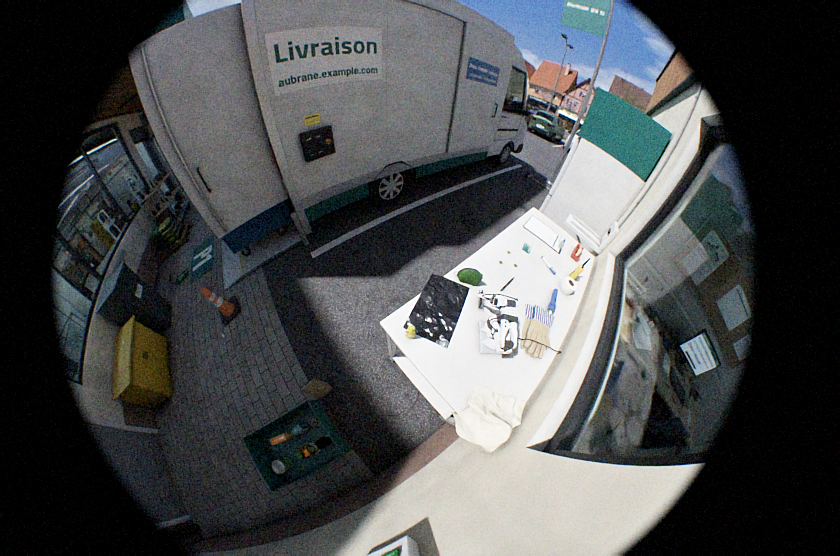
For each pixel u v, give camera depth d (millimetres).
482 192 2979
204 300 1622
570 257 1039
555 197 1428
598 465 146
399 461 993
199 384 1097
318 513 610
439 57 1256
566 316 793
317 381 1165
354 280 1891
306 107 1074
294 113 1052
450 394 614
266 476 628
